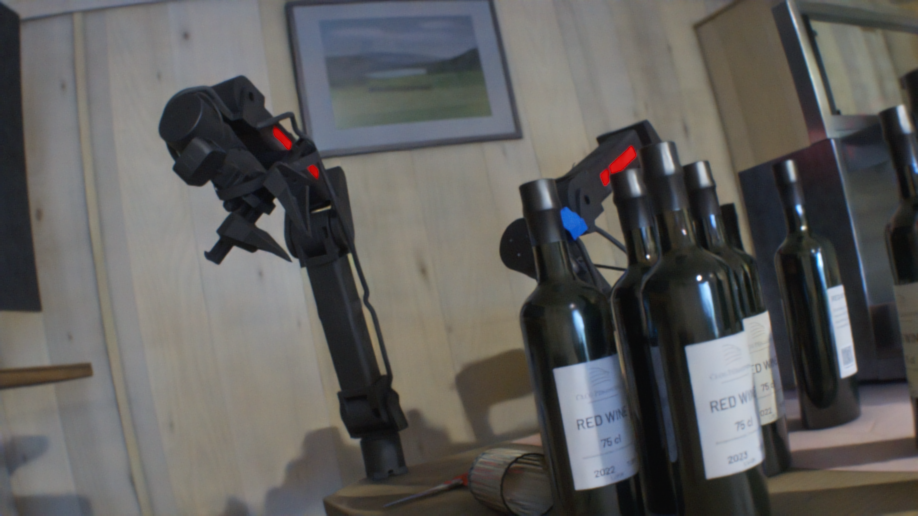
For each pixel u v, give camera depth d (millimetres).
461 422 2797
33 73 2408
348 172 2780
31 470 2234
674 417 548
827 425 769
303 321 2645
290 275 2652
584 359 599
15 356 2271
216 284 2555
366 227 2774
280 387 2583
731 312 538
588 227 937
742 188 1108
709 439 529
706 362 531
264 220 2646
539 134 3092
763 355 665
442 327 2824
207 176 814
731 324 536
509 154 3028
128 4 2550
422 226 2853
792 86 3021
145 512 2341
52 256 2363
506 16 3125
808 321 781
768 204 1063
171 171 2550
